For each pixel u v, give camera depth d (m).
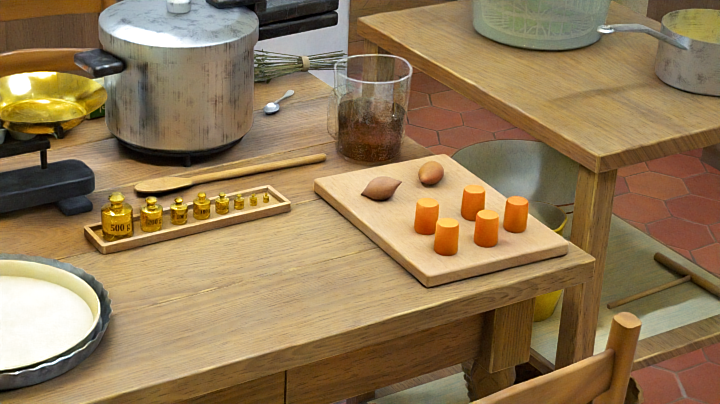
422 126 4.293
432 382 2.875
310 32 3.977
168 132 2.149
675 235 3.747
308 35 3.978
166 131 2.148
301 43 3.976
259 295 1.861
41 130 1.957
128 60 2.121
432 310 1.862
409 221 2.017
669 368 3.185
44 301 1.808
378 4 5.245
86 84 2.059
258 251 1.964
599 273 2.159
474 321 2.011
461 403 2.815
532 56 2.377
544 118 2.151
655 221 3.812
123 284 1.870
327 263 1.943
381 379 1.960
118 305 1.824
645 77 2.317
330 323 1.808
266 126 2.332
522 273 1.942
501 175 2.725
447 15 2.536
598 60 2.375
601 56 2.392
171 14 2.166
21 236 1.971
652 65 2.366
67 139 2.255
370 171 2.154
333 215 2.067
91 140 2.256
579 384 1.581
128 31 2.116
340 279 1.906
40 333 1.742
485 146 2.706
